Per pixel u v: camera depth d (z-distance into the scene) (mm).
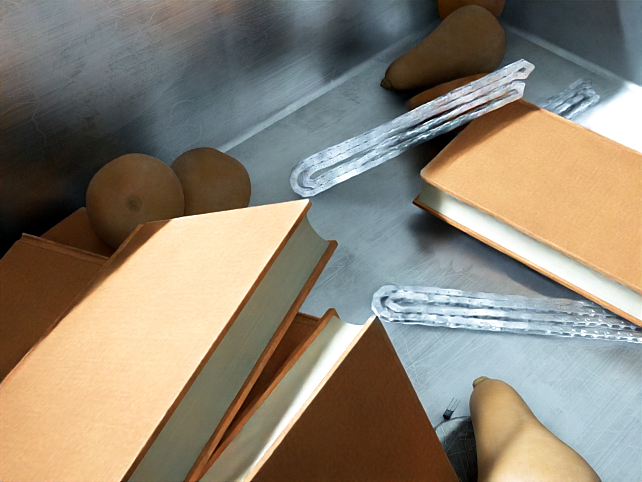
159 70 560
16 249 488
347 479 348
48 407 345
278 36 631
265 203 606
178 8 543
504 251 553
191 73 584
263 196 611
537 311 531
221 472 322
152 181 484
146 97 565
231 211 411
